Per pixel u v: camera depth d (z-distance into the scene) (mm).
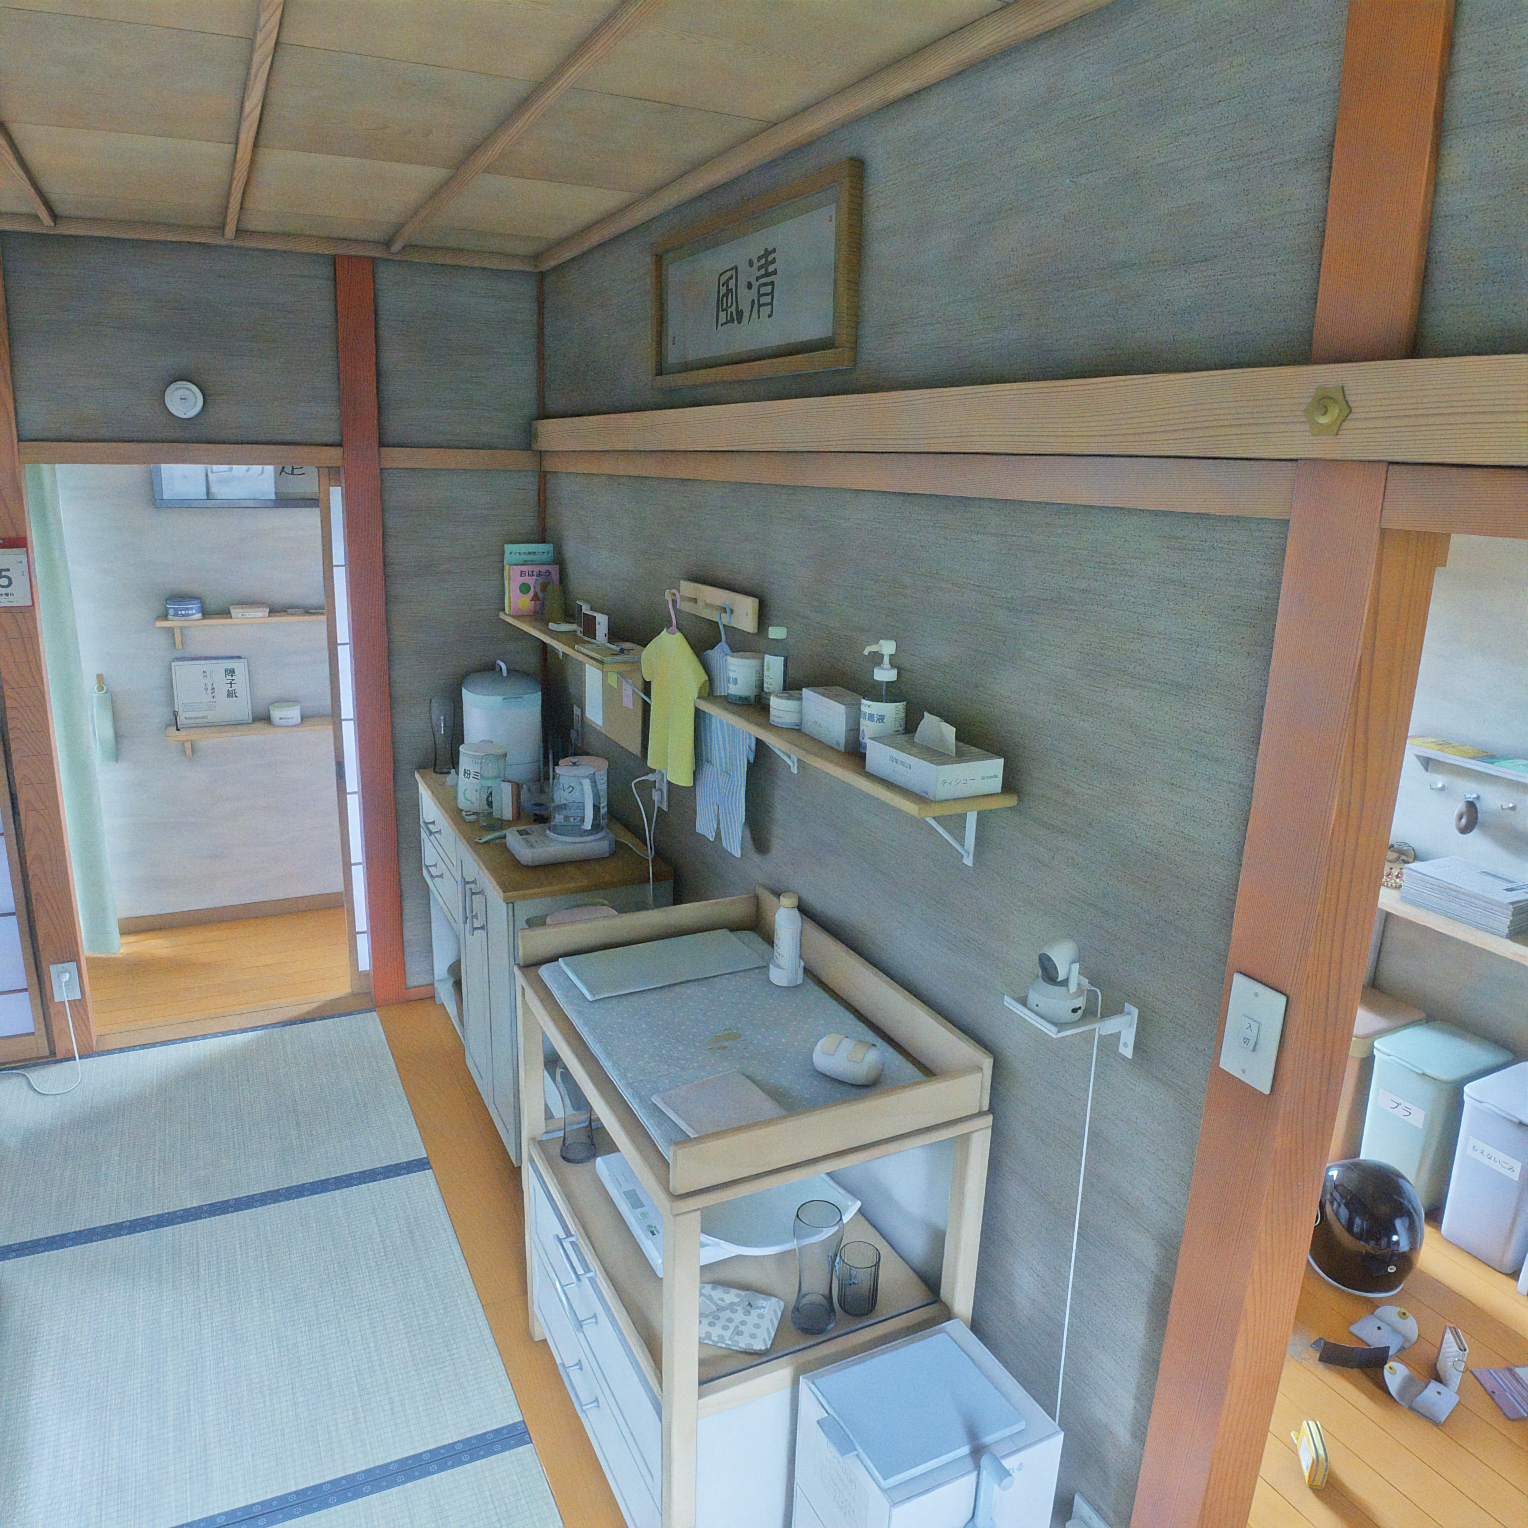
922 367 1726
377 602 3451
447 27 1562
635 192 2545
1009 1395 1570
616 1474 1866
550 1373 2251
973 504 1644
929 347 1705
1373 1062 2952
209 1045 3462
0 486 2931
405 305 3295
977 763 1549
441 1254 2587
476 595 3597
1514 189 926
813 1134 1552
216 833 4306
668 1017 1917
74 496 3824
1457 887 2641
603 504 3103
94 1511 1873
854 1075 1701
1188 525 1290
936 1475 1435
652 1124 1607
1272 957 1216
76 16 1500
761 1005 1974
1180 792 1337
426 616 3543
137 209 2756
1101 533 1417
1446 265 988
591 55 1596
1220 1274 1315
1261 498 1182
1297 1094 1225
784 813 2276
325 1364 2242
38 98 1861
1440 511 1004
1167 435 1248
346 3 1474
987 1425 1499
